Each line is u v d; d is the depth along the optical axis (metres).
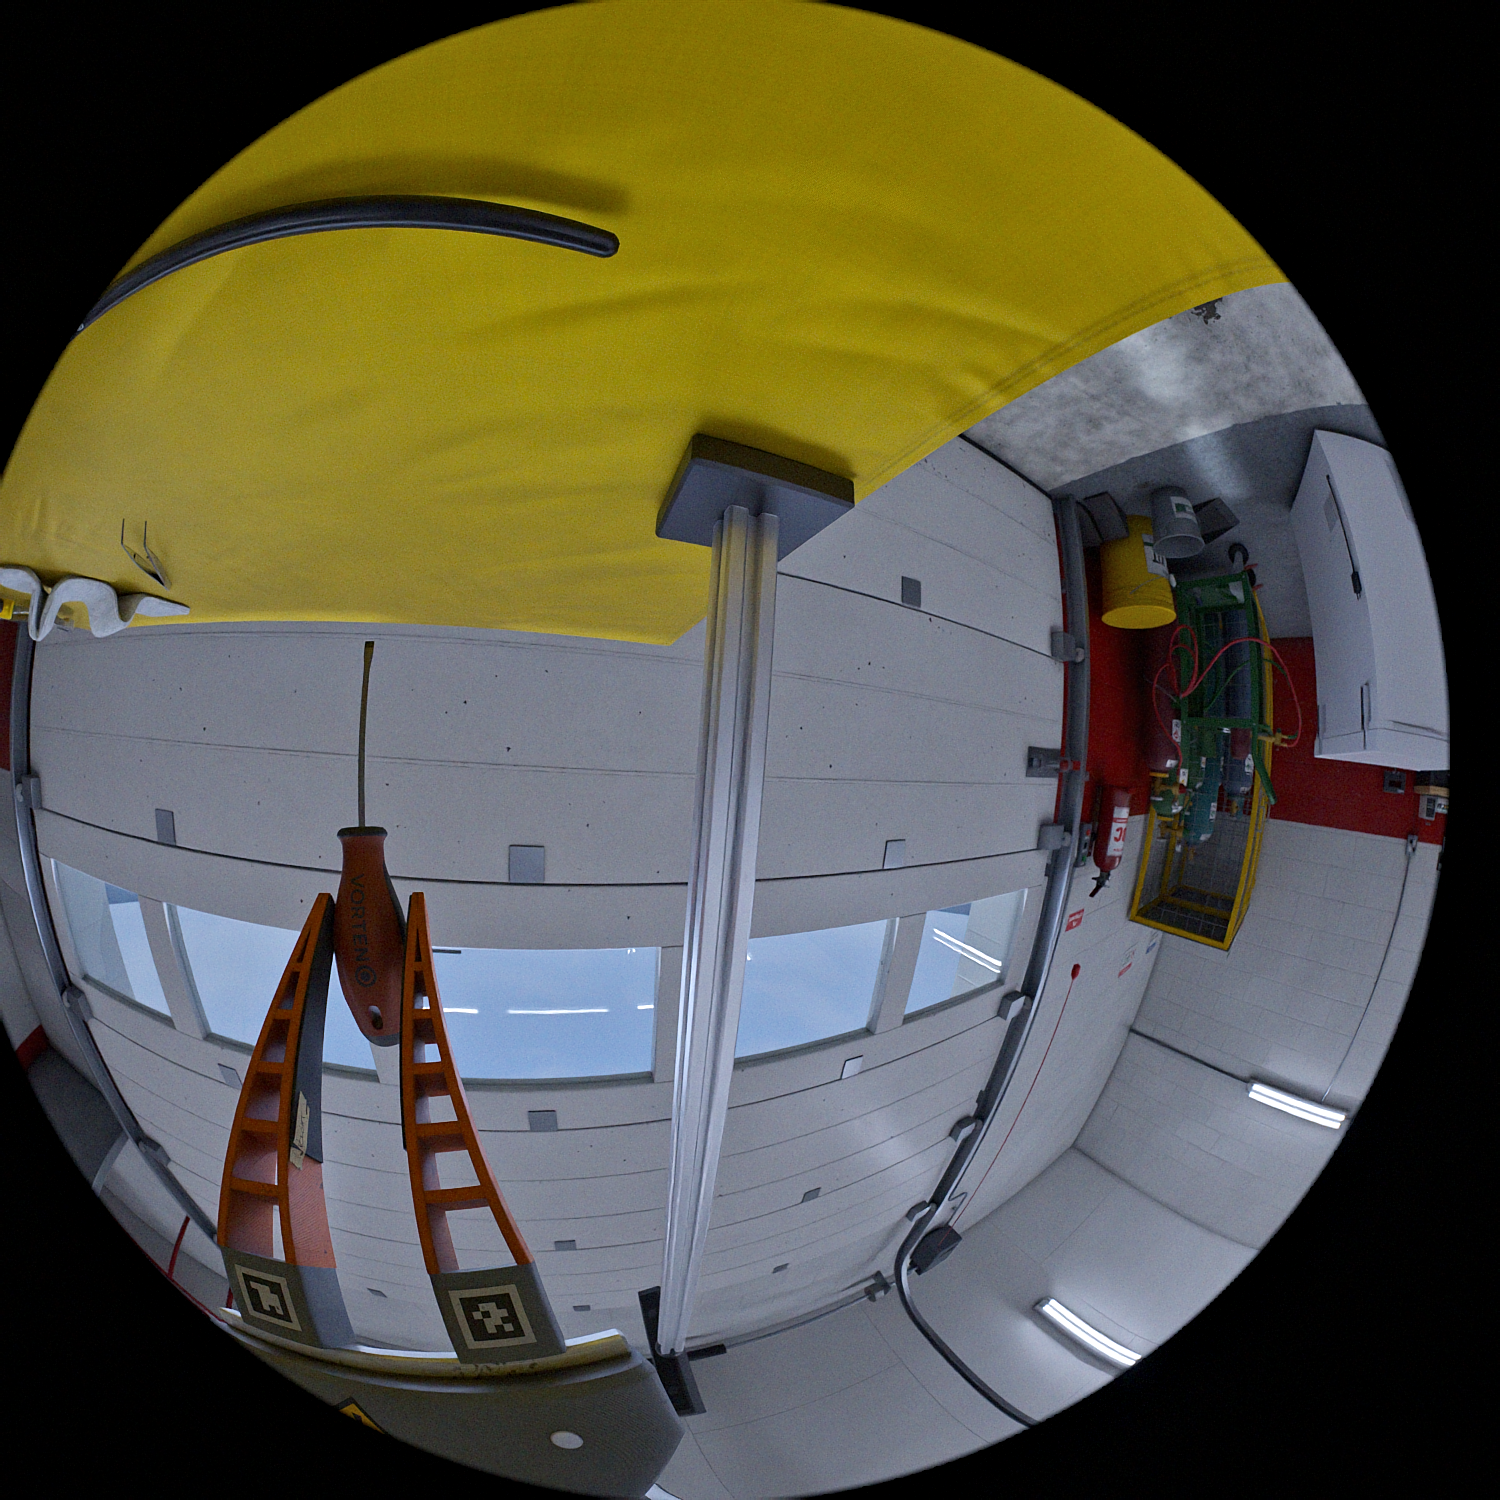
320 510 0.142
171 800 0.462
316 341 0.055
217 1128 0.432
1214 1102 1.072
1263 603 1.043
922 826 0.949
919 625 0.916
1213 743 1.016
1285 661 1.198
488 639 0.653
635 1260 0.803
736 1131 0.857
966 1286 1.145
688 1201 0.151
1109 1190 1.409
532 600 0.309
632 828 0.743
